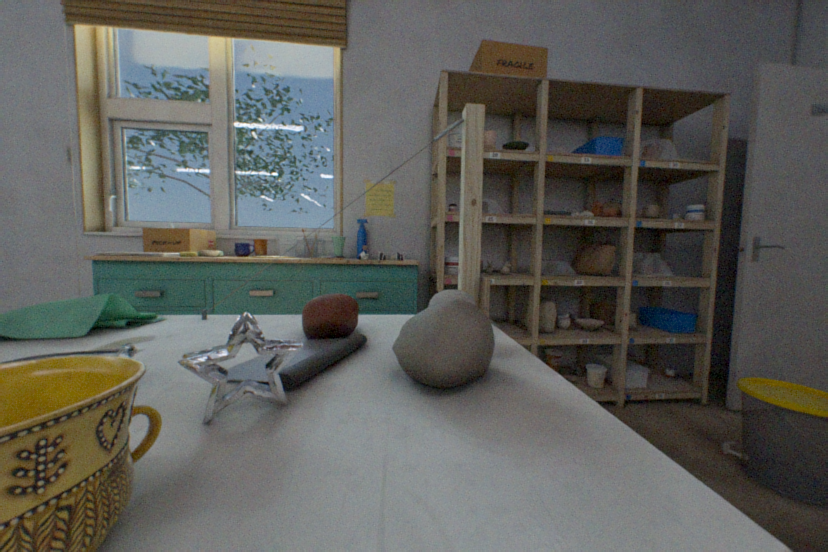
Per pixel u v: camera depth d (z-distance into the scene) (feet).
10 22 5.781
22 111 5.896
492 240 7.020
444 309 0.998
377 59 6.503
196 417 0.764
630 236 5.825
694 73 7.260
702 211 6.076
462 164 1.965
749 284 5.813
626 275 5.869
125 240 6.230
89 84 6.167
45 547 0.344
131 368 0.496
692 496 0.539
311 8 6.165
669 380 6.651
